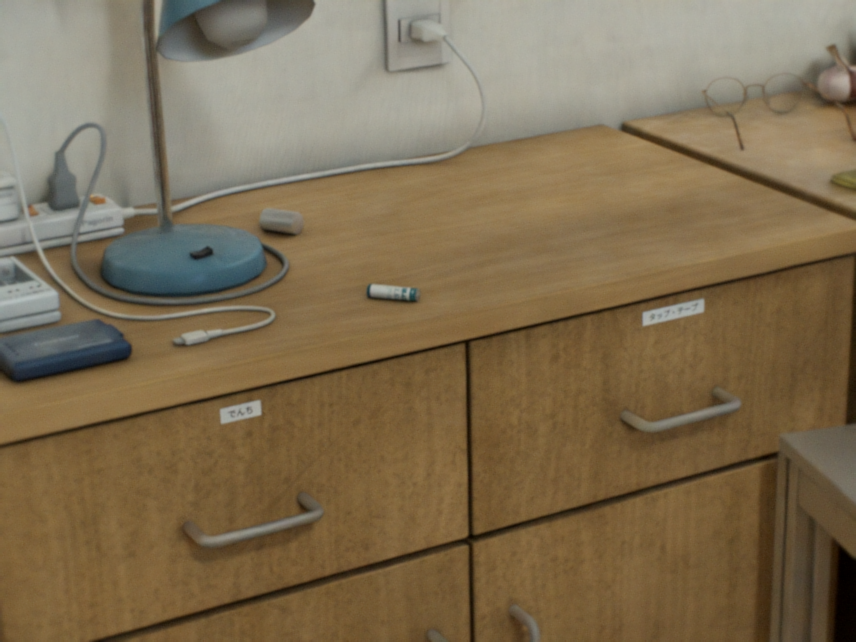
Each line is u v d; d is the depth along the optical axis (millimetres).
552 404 1799
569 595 1877
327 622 1748
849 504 1753
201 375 1601
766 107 2317
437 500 1768
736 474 1936
